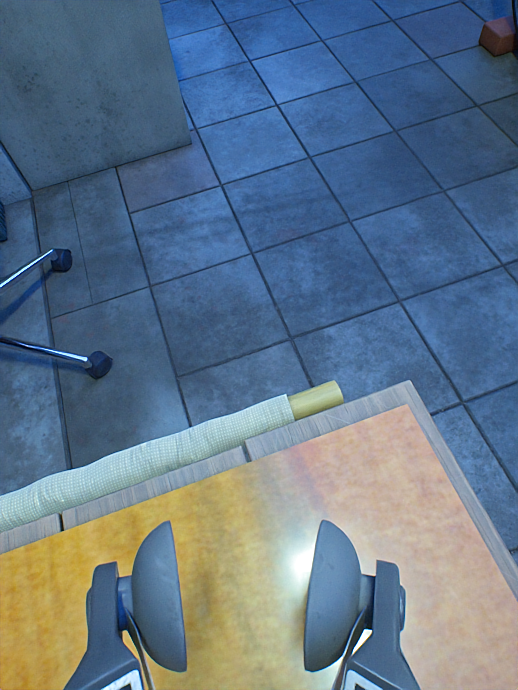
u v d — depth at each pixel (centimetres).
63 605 25.2
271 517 26.5
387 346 114.4
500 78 161.7
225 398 111.2
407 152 147.4
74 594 25.4
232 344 118.2
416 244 129.2
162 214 142.9
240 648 23.6
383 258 127.7
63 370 118.4
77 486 34.7
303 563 25.2
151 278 131.0
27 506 34.4
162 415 110.2
